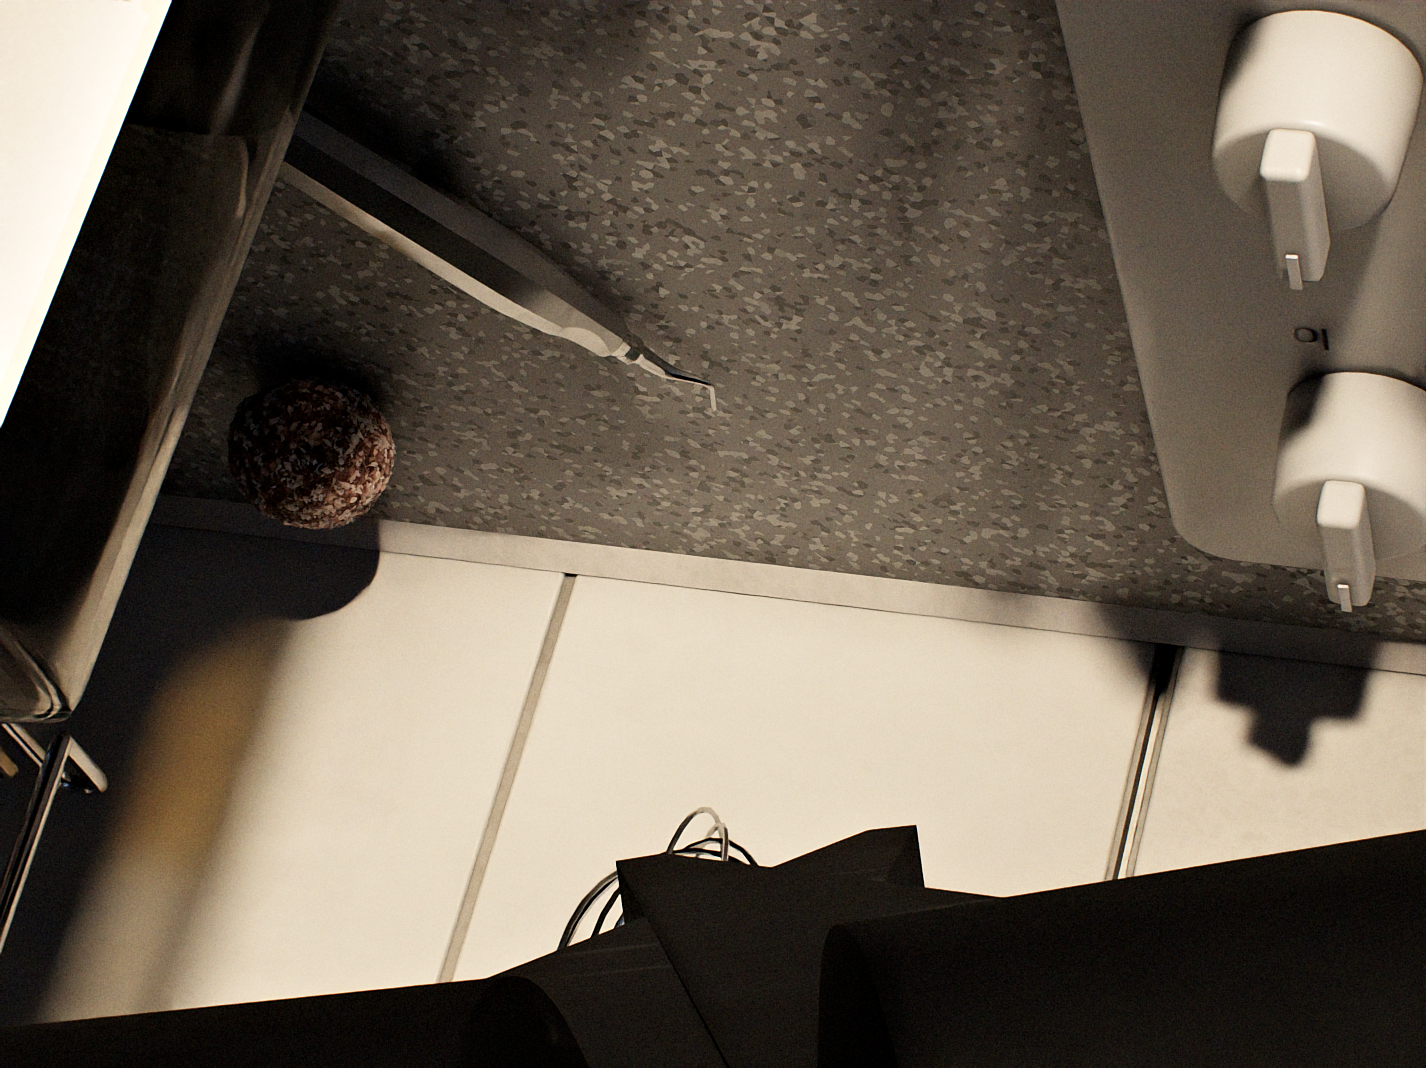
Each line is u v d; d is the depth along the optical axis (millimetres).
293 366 906
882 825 895
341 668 951
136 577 979
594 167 796
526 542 952
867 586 925
